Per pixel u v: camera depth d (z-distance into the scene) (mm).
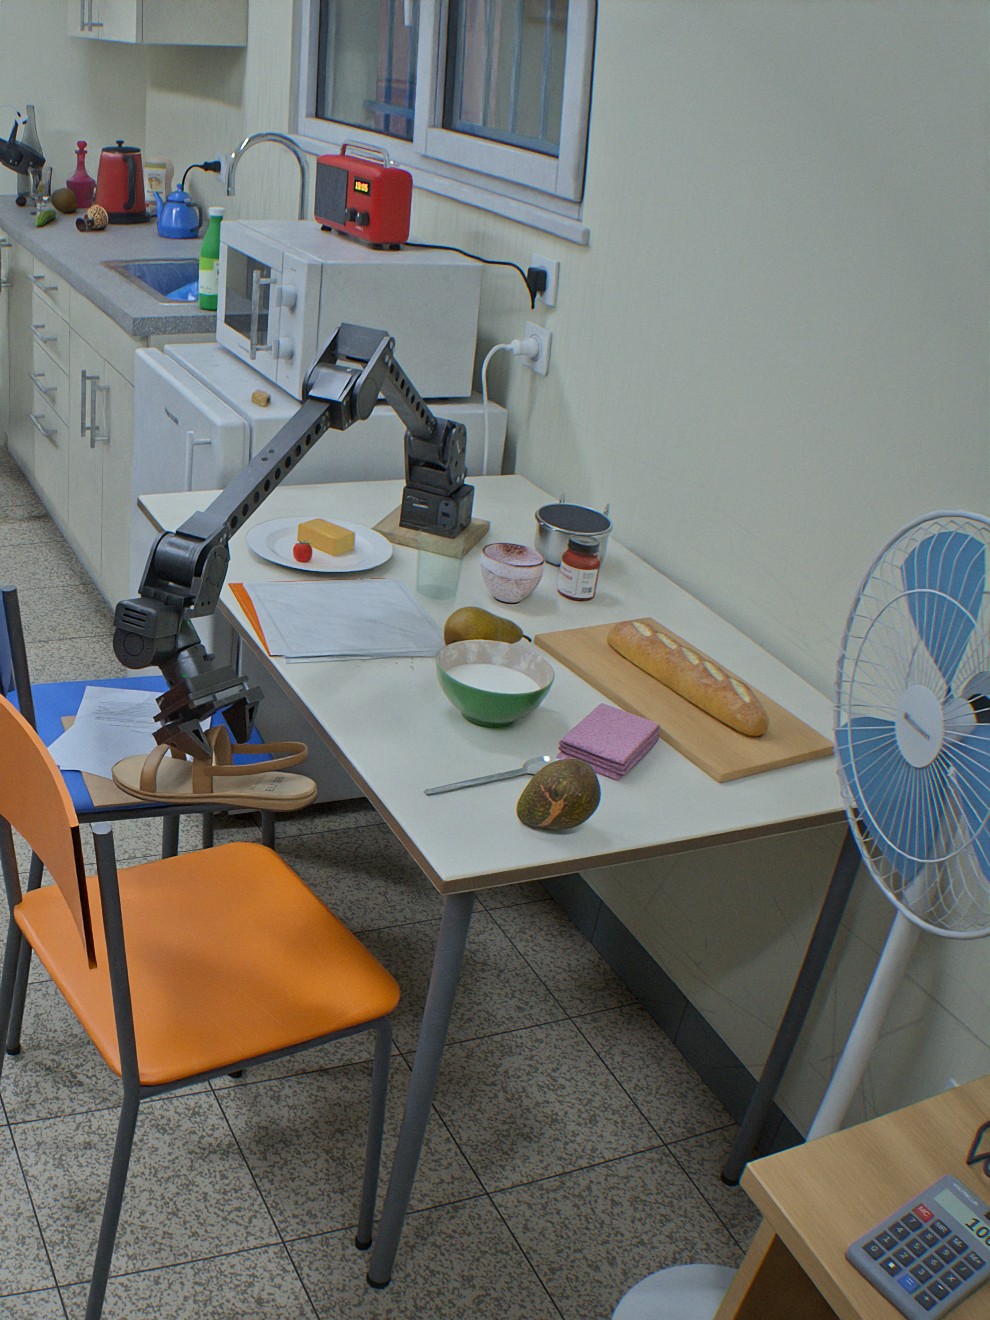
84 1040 2320
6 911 2626
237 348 2748
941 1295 892
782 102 1677
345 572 2120
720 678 1710
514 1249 1915
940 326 1487
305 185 3184
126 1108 1602
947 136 1395
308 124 3335
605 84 2081
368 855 2792
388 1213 1789
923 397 1544
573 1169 2047
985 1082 1114
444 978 1580
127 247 3637
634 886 2376
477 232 2595
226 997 1710
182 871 1938
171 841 2681
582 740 1622
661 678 1784
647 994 2360
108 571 3509
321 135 3273
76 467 3712
